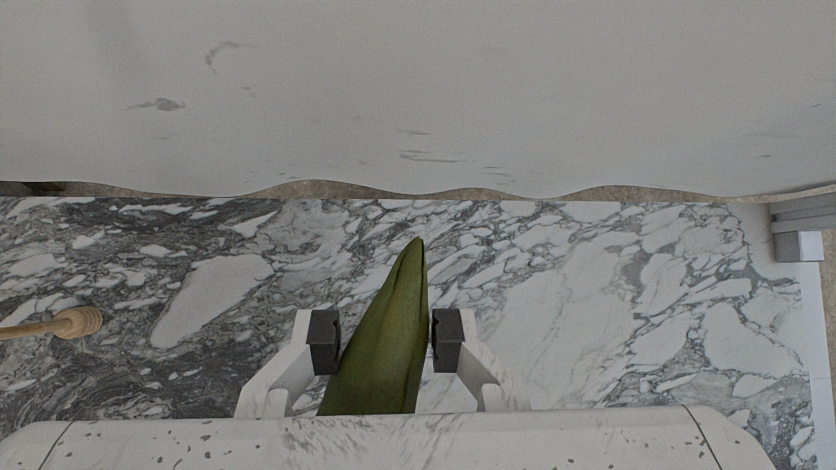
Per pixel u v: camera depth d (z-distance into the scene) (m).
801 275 0.439
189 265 0.331
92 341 0.313
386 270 0.358
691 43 0.145
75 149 0.217
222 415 0.324
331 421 0.115
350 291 0.351
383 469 0.105
